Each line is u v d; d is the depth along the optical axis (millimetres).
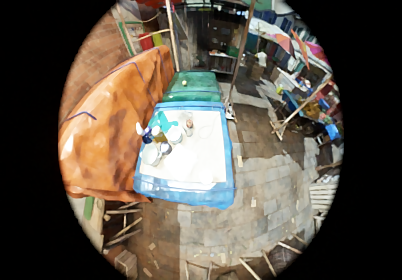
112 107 314
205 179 301
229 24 1242
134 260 405
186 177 456
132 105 472
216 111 688
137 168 460
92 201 296
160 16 1045
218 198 402
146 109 684
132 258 405
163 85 973
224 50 1959
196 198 403
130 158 475
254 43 3852
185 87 934
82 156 147
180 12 1048
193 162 475
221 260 562
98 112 230
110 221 470
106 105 273
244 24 1178
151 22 979
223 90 2161
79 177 115
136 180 423
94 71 381
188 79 1037
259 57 1945
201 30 1489
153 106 809
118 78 326
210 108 704
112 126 323
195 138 572
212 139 569
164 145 485
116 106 348
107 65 522
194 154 500
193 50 2020
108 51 459
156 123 602
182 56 2179
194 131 597
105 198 216
